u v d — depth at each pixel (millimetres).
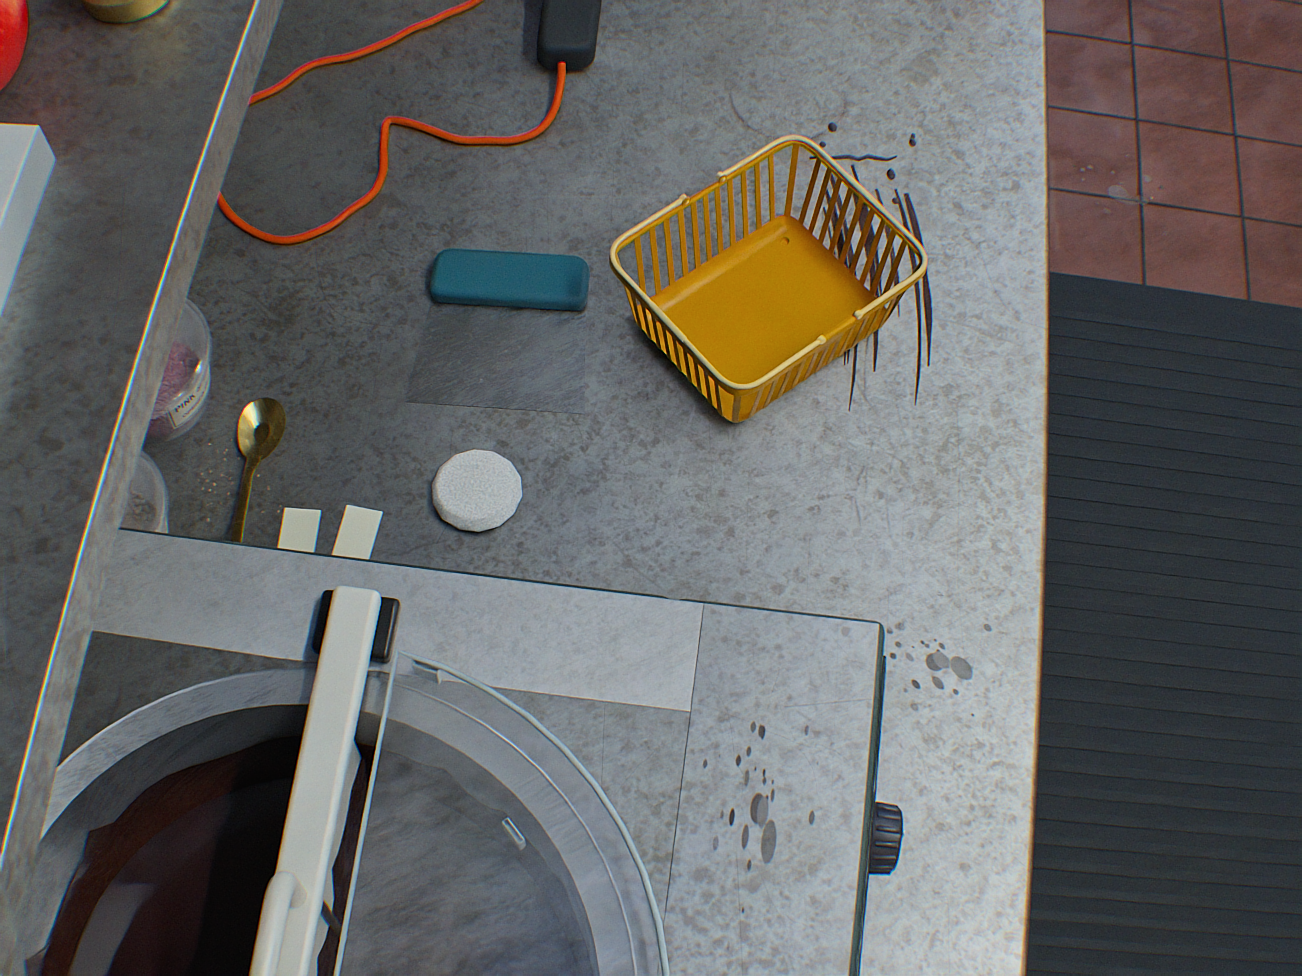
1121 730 1989
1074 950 1868
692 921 790
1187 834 1930
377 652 838
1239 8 2532
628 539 1102
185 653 847
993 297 1190
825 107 1265
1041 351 1171
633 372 1158
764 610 862
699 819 812
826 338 1079
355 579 866
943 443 1137
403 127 1252
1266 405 2196
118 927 862
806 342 1167
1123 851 1921
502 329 1171
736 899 795
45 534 589
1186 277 2292
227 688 831
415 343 1166
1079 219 2332
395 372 1155
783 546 1101
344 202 1220
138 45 693
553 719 835
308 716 809
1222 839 1927
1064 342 2233
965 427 1143
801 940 786
